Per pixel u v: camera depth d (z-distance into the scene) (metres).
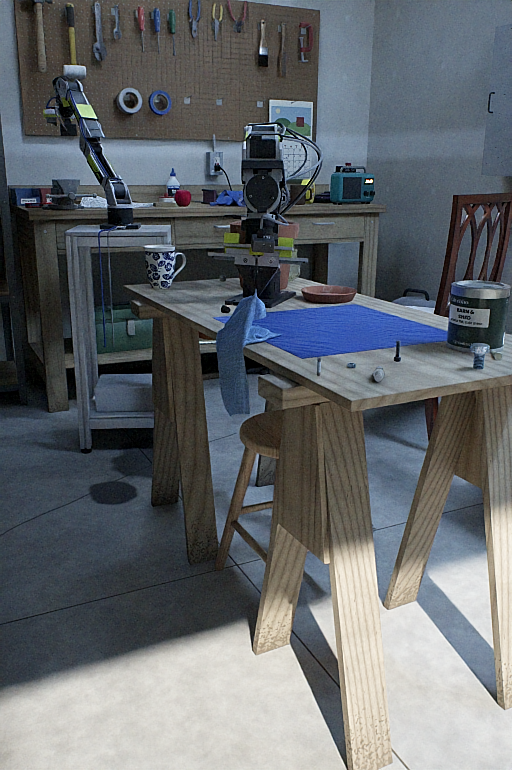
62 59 3.323
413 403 3.372
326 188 4.121
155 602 1.811
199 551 1.991
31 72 3.303
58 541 2.103
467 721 1.428
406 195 3.917
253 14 3.658
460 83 3.442
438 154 3.644
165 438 2.205
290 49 3.796
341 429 1.244
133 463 2.662
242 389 1.374
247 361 4.086
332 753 1.347
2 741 1.369
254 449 1.679
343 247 4.305
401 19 3.776
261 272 1.418
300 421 1.264
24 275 3.462
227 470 2.607
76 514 2.267
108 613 1.764
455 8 3.411
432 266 3.793
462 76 3.424
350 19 3.926
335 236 3.606
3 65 3.245
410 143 3.833
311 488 1.260
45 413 3.196
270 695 1.494
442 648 1.645
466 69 3.395
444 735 1.392
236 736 1.385
